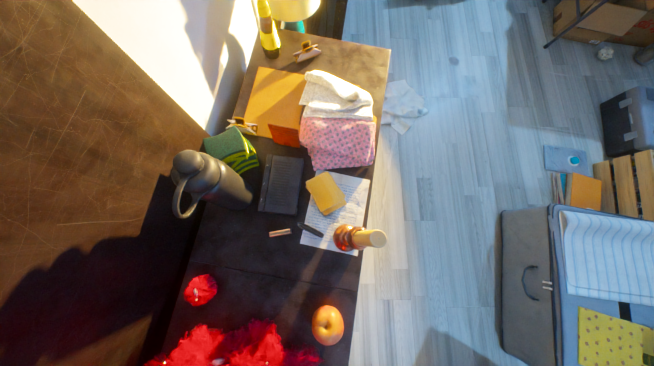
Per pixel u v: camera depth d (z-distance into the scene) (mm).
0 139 249
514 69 1526
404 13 1594
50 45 275
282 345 543
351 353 1111
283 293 568
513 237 1180
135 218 447
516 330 1073
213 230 595
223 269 575
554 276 961
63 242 328
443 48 1541
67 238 333
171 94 514
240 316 553
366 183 641
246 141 567
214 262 577
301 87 696
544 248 1015
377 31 1550
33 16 257
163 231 536
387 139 1374
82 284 368
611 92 1516
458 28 1584
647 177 1155
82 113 322
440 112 1431
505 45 1568
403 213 1277
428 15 1598
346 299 571
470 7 1630
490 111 1447
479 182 1337
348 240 440
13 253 277
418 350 1127
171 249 579
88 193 350
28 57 259
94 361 418
